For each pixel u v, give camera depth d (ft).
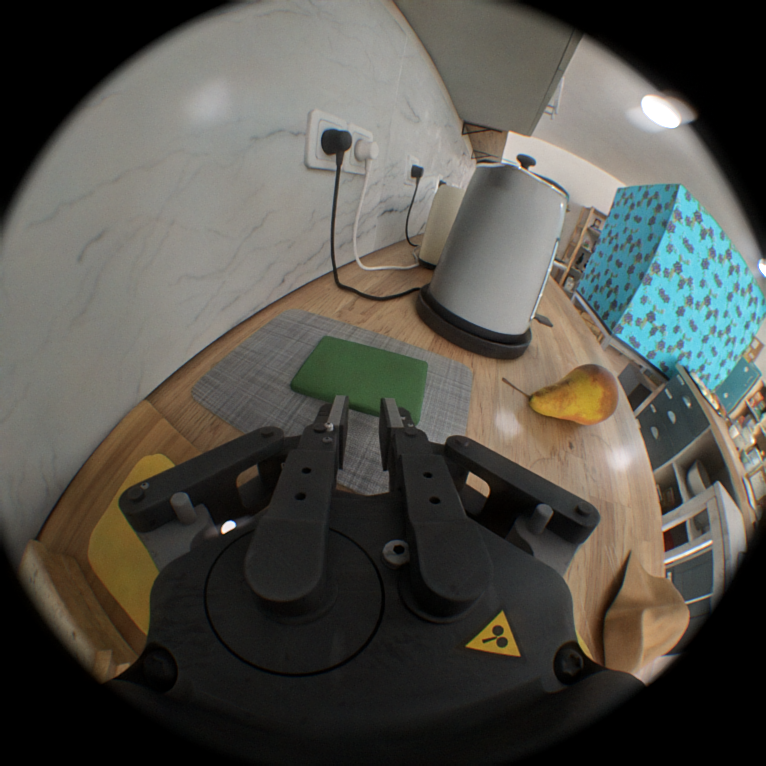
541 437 0.634
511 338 0.857
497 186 0.535
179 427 0.499
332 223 0.965
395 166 1.291
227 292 0.706
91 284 0.258
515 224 0.575
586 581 0.310
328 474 0.172
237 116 0.329
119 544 0.211
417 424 0.597
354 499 0.175
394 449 0.266
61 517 0.167
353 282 1.207
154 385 0.547
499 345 0.830
